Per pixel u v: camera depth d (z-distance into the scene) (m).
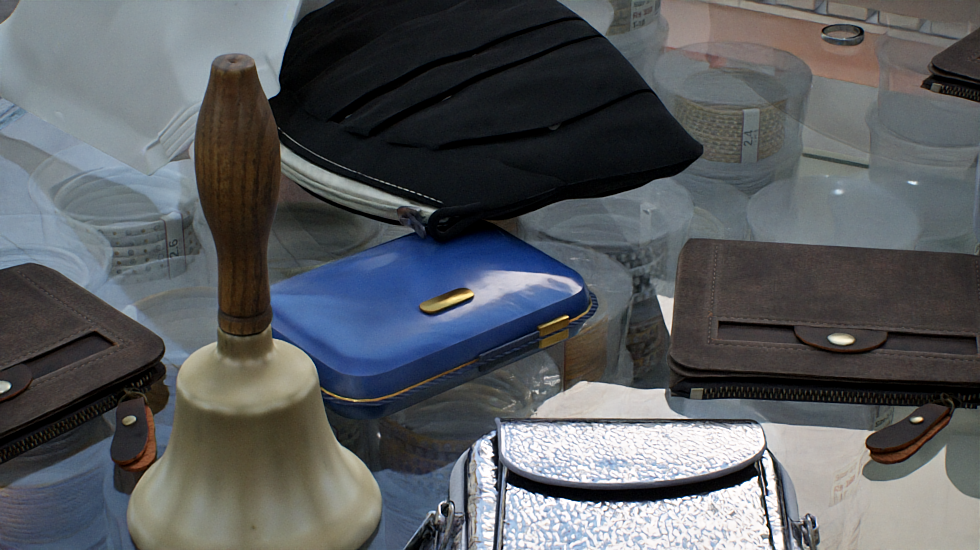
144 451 0.741
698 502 0.663
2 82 0.977
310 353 0.768
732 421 0.699
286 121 0.913
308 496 0.692
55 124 0.956
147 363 0.779
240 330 0.678
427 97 0.875
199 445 0.685
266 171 0.650
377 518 0.712
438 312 0.787
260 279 0.673
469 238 0.835
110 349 0.787
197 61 0.900
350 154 0.872
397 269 0.813
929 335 0.800
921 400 0.773
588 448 0.682
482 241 0.834
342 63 0.927
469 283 0.804
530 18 0.906
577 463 0.675
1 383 0.763
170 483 0.697
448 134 0.853
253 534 0.685
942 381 0.770
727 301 0.819
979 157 0.877
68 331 0.798
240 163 0.645
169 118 0.908
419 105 0.880
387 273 0.811
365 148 0.869
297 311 0.788
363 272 0.812
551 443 0.685
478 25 0.913
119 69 0.925
